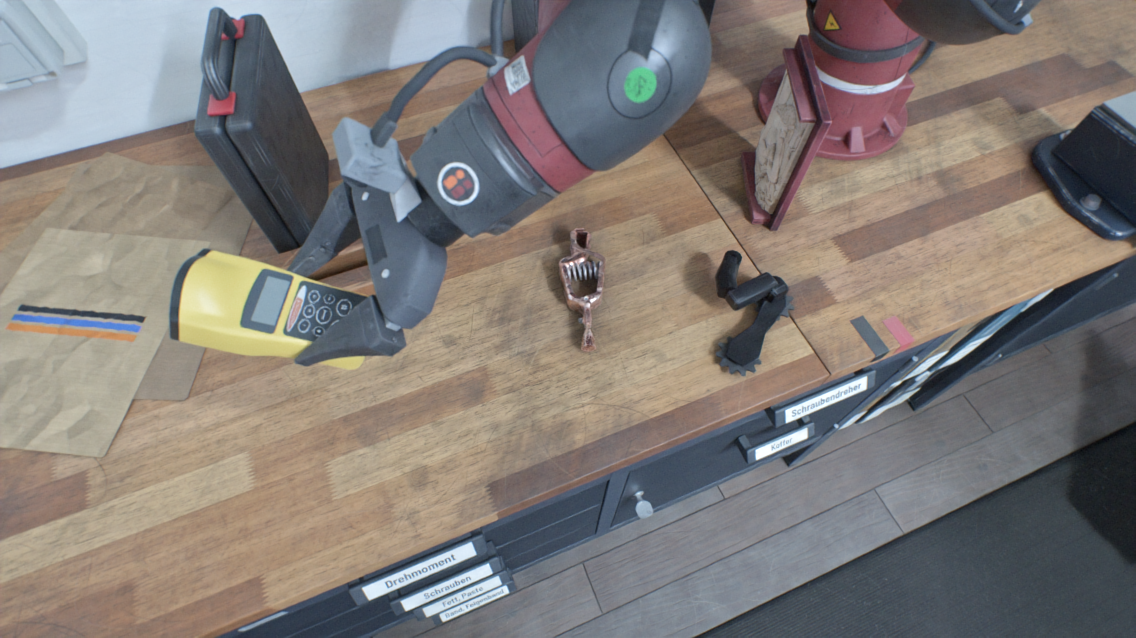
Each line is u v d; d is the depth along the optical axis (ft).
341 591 2.371
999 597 4.264
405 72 2.948
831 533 4.495
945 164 2.646
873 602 4.245
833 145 2.655
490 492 1.917
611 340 2.196
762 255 2.393
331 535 1.849
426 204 1.233
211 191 2.541
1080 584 4.308
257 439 2.003
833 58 2.425
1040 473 4.725
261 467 1.956
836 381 2.770
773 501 4.613
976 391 5.080
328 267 2.202
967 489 4.664
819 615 4.202
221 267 1.355
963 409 4.999
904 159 2.660
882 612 4.213
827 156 2.648
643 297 2.291
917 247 2.415
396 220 1.290
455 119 1.066
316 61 2.860
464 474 1.946
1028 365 5.205
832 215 2.497
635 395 2.087
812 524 4.527
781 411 2.385
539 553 3.528
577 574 4.345
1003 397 5.053
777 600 4.262
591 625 4.180
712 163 2.645
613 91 1.059
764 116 2.767
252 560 1.812
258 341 1.334
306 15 2.671
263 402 2.070
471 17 2.986
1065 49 3.052
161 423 2.031
